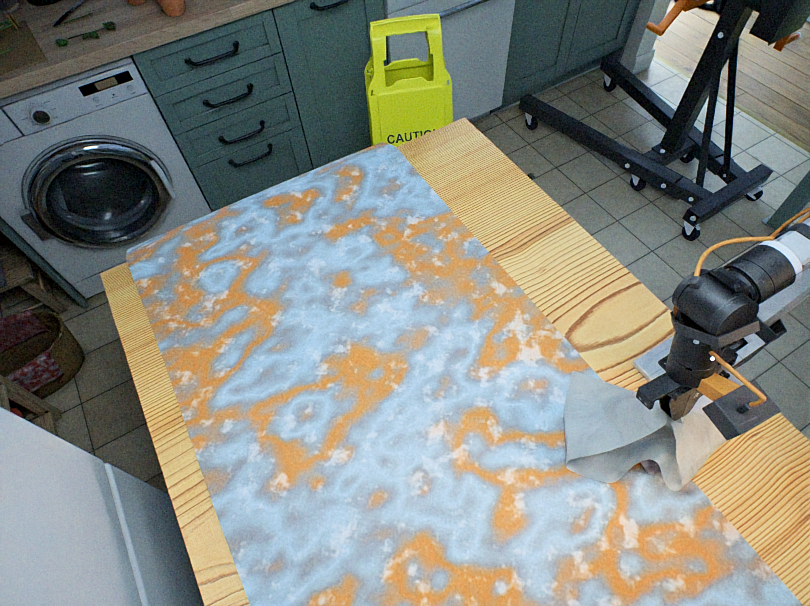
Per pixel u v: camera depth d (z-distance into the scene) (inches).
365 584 30.50
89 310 80.56
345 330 40.23
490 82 91.53
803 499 32.17
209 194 77.83
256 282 43.18
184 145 69.97
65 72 55.73
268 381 38.08
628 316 39.99
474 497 32.95
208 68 64.27
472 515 32.36
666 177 83.15
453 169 49.88
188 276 43.84
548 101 104.41
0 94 54.04
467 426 35.55
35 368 66.60
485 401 36.50
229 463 34.83
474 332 39.64
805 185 76.04
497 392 36.84
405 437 35.31
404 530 32.05
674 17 68.27
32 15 60.73
